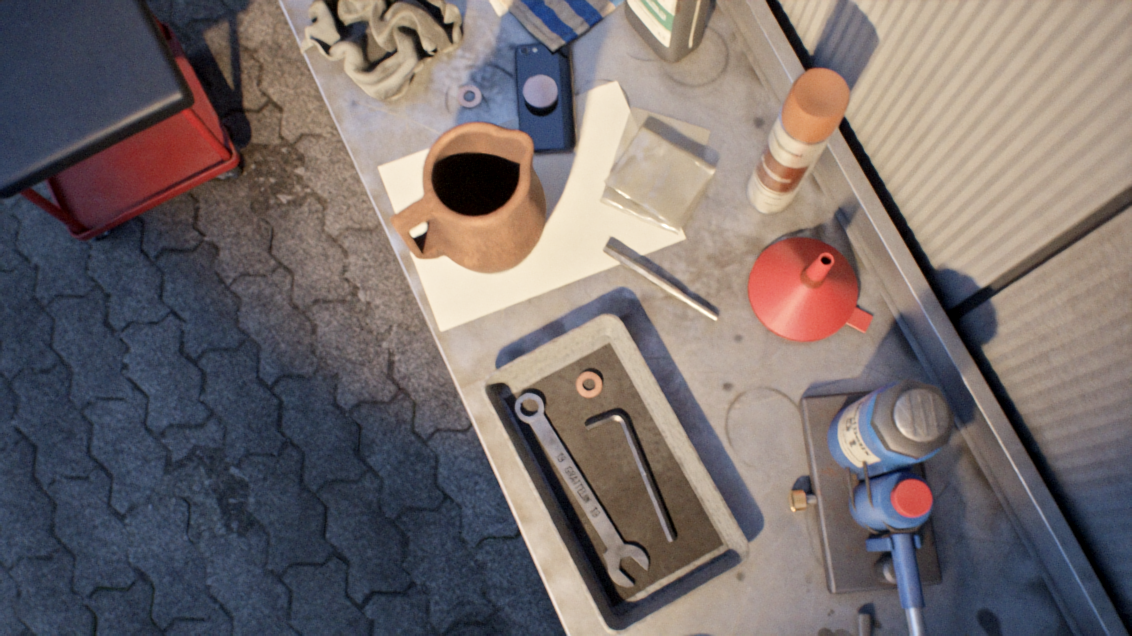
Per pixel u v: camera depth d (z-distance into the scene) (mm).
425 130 1195
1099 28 709
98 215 1974
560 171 1182
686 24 1135
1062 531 1029
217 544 1914
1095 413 934
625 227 1166
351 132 1194
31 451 1954
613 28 1226
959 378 1073
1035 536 1068
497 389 1117
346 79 1210
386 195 1176
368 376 1989
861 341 1136
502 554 1910
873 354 1132
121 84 1697
